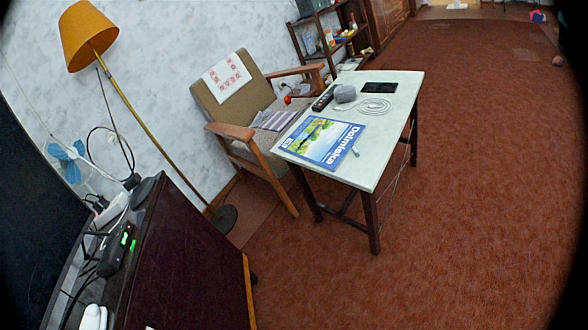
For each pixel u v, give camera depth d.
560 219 0.345
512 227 0.499
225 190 1.601
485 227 0.581
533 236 0.412
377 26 1.966
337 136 0.663
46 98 0.640
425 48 1.827
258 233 1.179
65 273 0.294
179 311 0.386
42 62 0.576
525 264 0.385
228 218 1.366
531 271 0.354
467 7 2.260
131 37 0.925
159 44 1.056
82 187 0.877
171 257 0.460
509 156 0.673
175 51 1.137
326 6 1.500
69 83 0.728
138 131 1.087
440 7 2.712
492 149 0.761
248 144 0.872
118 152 0.929
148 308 0.311
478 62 1.252
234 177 1.636
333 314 0.695
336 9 2.063
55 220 0.323
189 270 0.502
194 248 0.576
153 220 0.458
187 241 0.559
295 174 0.845
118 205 0.519
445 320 0.471
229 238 1.257
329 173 0.572
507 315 0.337
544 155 0.528
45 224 0.288
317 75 1.062
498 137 0.774
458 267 0.562
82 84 0.786
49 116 0.672
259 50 1.561
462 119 0.998
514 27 1.293
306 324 0.709
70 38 0.506
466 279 0.515
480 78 1.125
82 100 0.805
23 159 0.264
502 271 0.438
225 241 0.793
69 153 0.636
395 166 1.052
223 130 0.995
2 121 0.207
